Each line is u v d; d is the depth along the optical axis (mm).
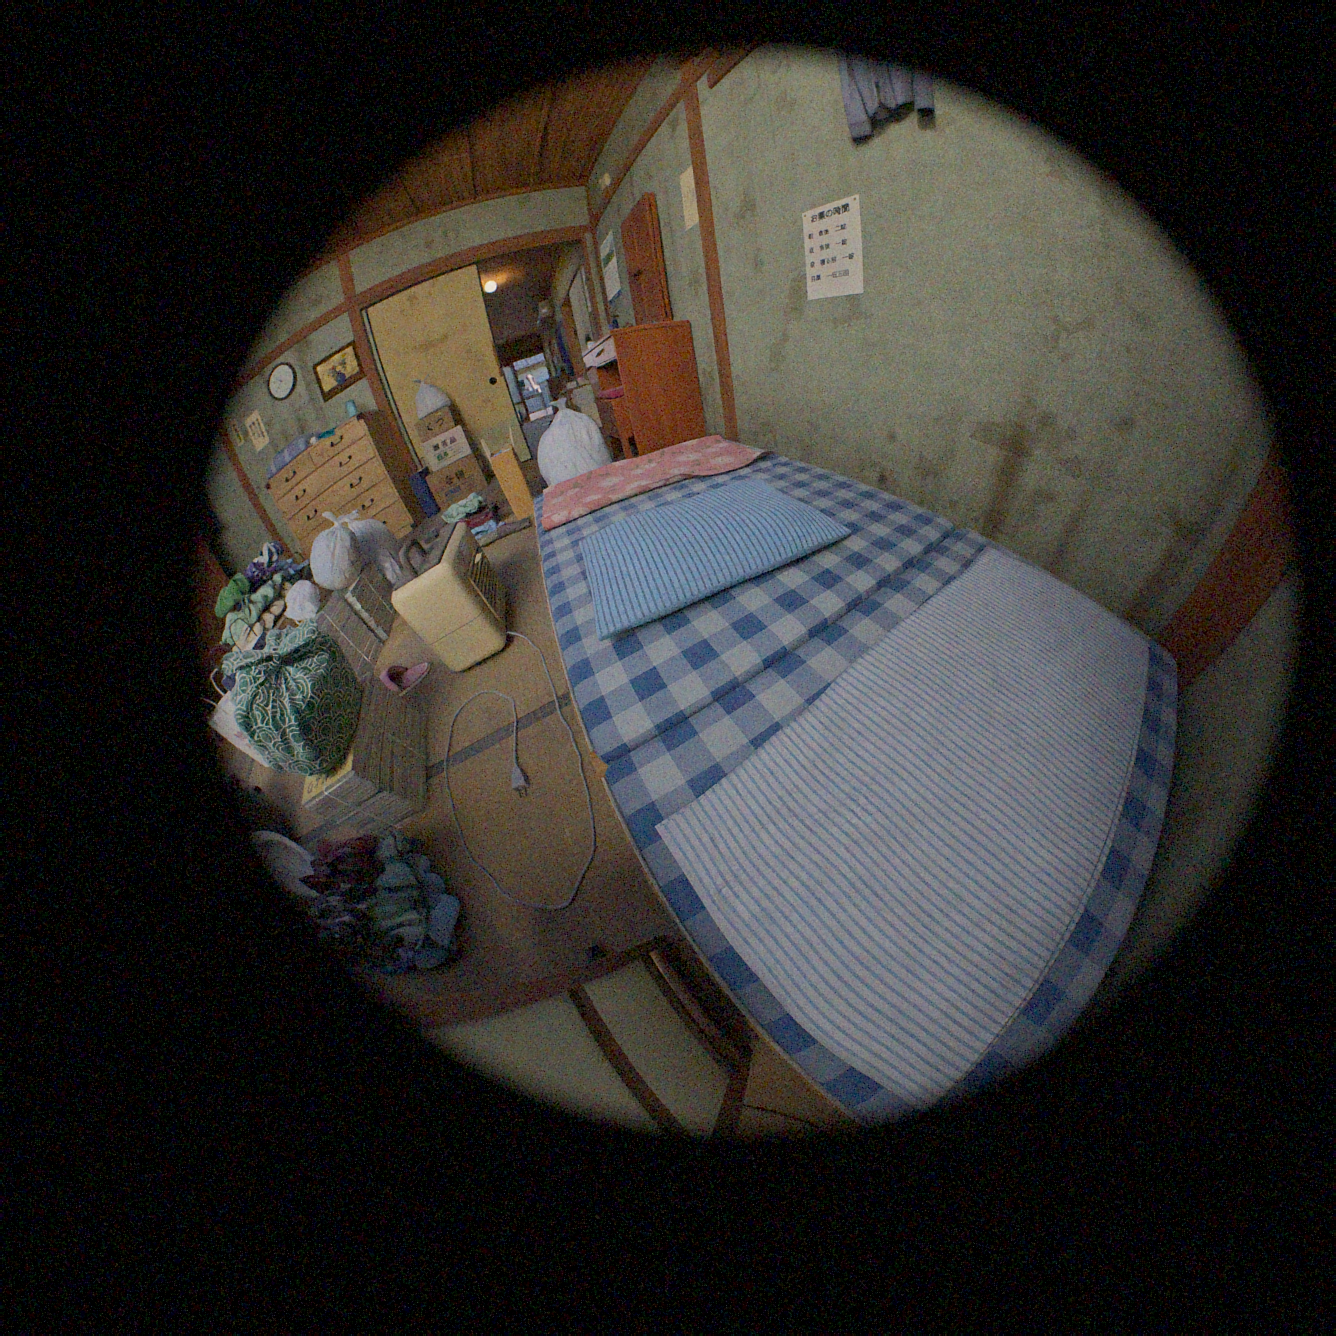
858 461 935
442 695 535
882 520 721
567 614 568
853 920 196
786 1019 128
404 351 1141
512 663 603
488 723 487
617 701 418
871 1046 91
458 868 272
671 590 491
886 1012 116
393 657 634
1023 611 453
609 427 1540
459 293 1163
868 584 561
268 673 134
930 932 170
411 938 126
